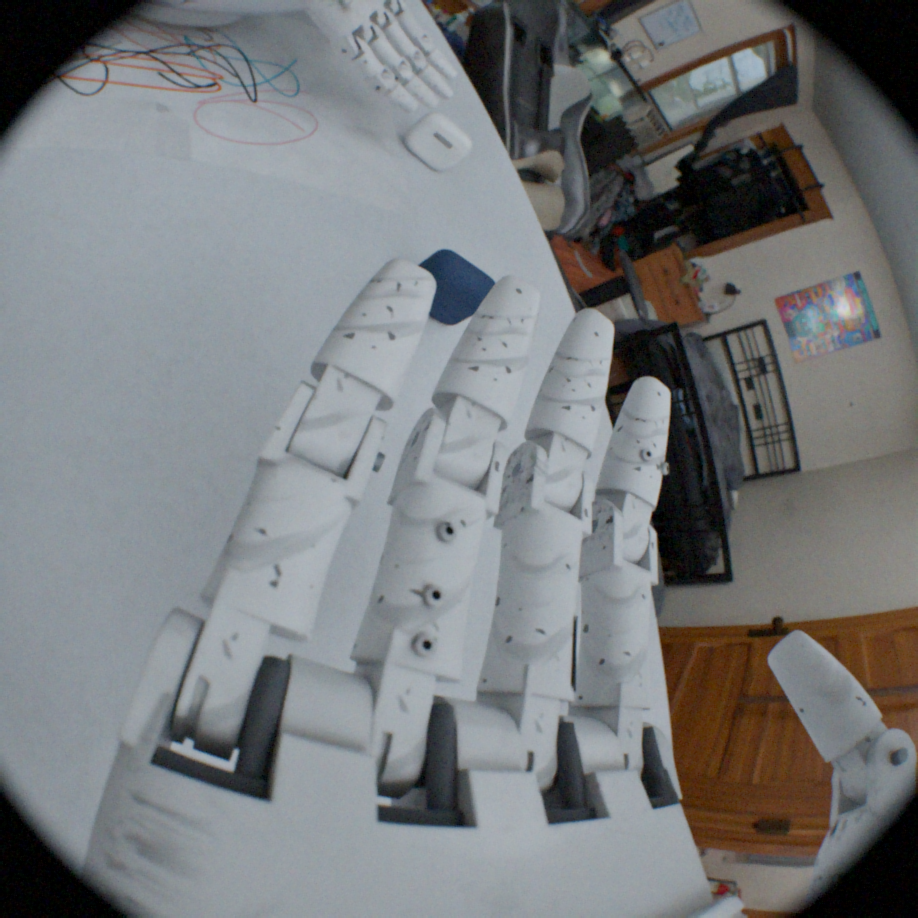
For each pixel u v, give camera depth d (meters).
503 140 0.717
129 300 0.139
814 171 2.099
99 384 0.127
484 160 0.389
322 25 0.138
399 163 0.284
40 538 0.102
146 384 0.143
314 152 0.224
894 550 1.319
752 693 1.015
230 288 0.177
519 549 0.064
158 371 0.148
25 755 0.070
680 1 1.037
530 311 0.073
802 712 0.051
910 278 1.619
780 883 0.998
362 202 0.249
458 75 0.408
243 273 0.183
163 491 0.144
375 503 0.221
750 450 3.286
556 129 0.931
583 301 1.280
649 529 0.080
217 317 0.171
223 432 0.167
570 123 0.951
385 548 0.056
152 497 0.140
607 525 0.076
